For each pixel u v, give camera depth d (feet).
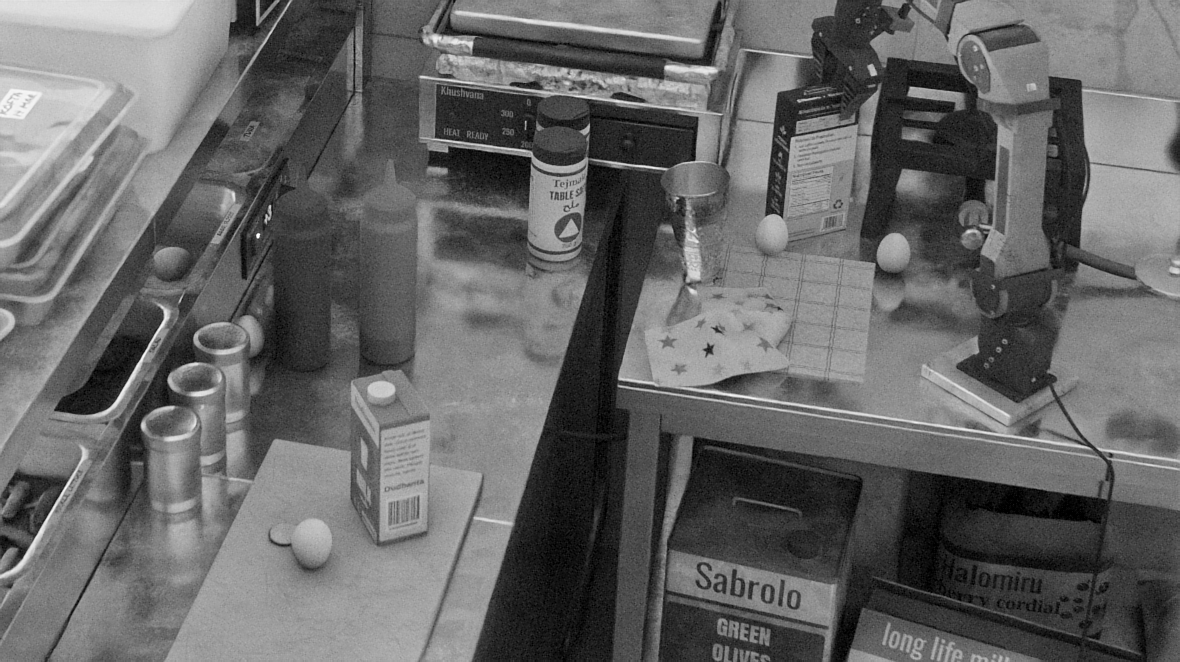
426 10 11.579
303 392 9.298
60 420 8.499
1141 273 9.422
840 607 10.399
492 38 10.570
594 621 12.208
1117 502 11.887
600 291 11.068
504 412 9.204
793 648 10.135
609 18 10.516
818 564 10.016
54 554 7.861
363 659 7.854
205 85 9.234
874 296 9.971
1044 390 9.287
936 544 11.152
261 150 10.267
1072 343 9.682
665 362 9.495
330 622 8.015
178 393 8.725
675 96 10.434
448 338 9.656
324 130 11.031
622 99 10.496
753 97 11.289
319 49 11.178
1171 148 10.913
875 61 9.915
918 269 10.169
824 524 10.258
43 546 7.861
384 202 9.186
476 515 8.630
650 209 11.773
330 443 9.004
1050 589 10.896
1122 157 10.988
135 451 8.638
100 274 7.996
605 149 10.617
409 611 8.073
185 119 8.984
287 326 9.338
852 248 10.313
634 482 9.659
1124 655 10.266
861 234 10.385
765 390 9.342
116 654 7.929
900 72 10.846
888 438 9.232
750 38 11.247
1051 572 10.856
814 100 10.084
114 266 8.043
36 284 7.836
